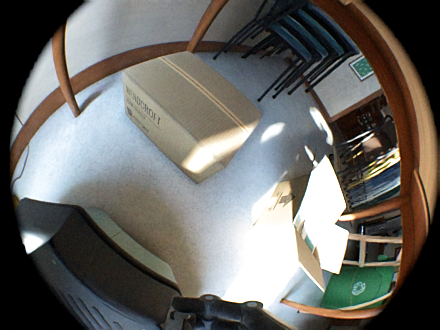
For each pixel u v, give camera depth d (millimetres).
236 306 58
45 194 128
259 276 422
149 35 329
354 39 124
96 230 127
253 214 505
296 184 501
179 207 380
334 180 501
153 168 375
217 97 333
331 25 231
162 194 366
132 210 306
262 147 656
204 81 331
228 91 366
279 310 390
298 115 1121
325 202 496
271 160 661
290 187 518
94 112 299
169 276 185
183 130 261
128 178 326
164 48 469
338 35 248
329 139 1636
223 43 744
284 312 395
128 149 348
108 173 296
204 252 367
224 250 400
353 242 1490
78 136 253
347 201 1001
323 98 2041
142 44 351
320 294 598
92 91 299
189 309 55
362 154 2016
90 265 73
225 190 477
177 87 279
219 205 447
